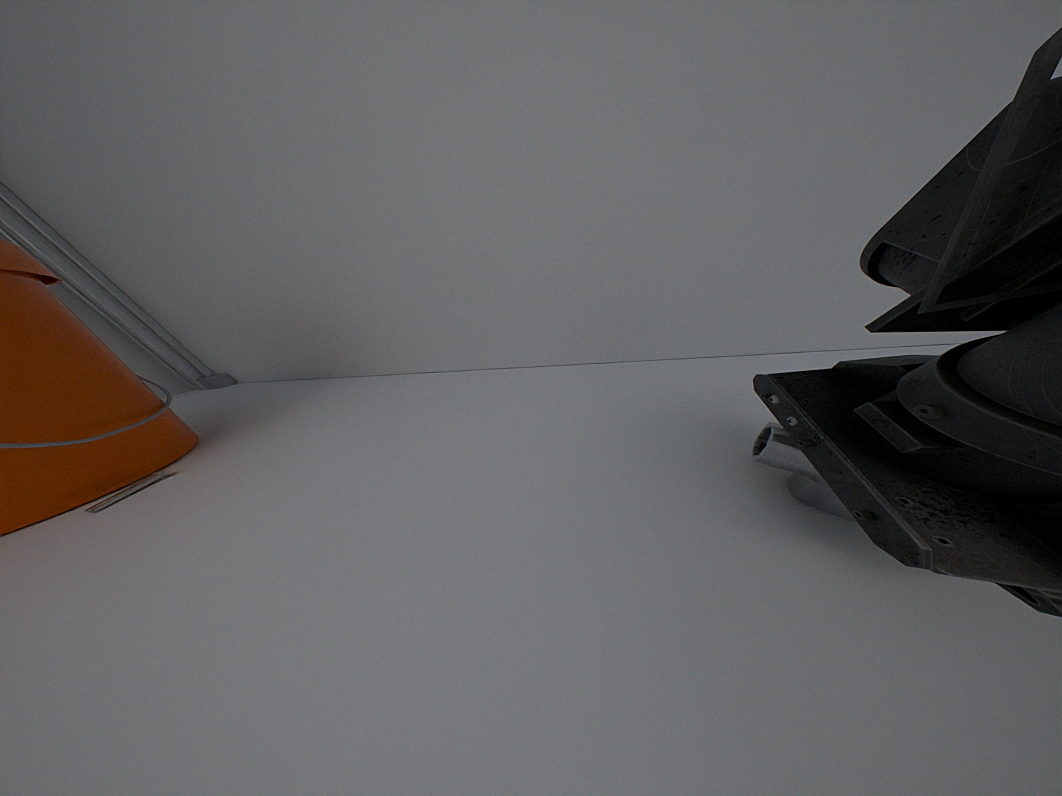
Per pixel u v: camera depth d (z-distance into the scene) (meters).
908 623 0.091
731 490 0.156
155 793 0.071
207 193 0.331
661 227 0.325
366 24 0.237
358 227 0.346
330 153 0.298
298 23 0.239
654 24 0.227
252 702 0.086
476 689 0.084
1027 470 0.063
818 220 0.310
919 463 0.082
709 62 0.239
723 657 0.087
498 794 0.066
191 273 0.402
